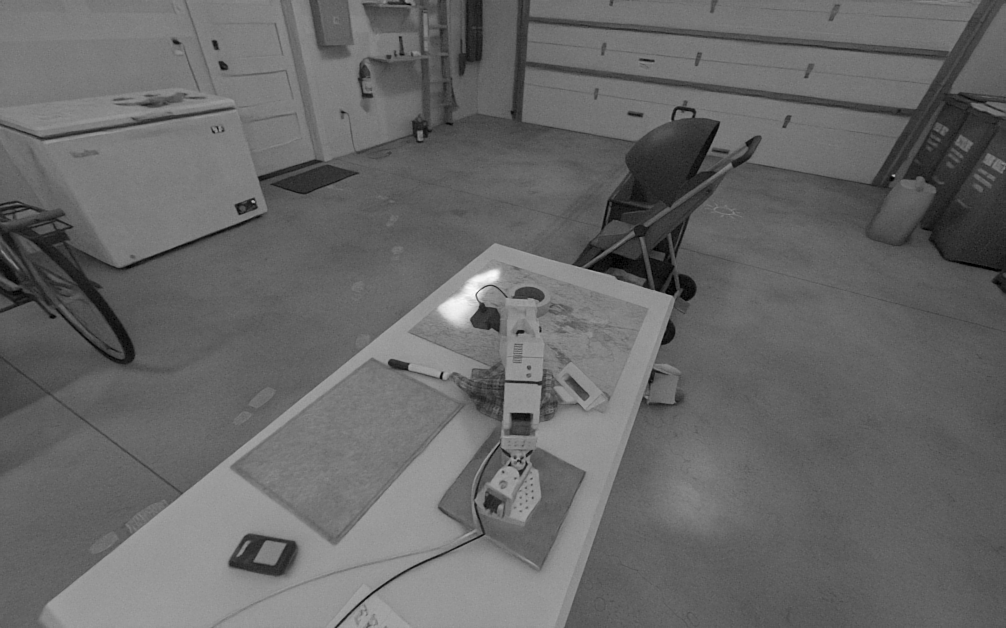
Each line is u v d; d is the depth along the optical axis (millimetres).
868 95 4578
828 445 1851
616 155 5348
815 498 1640
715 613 1304
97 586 536
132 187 2507
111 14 2694
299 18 3756
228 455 1642
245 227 3184
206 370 1993
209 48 3217
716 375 2171
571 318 1053
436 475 688
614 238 2227
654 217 2032
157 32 2926
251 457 693
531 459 709
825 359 2326
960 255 3350
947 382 2231
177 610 521
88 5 2591
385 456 708
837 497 1649
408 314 1031
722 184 4664
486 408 802
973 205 3268
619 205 2690
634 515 1542
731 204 4179
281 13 3713
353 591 548
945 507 1642
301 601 536
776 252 3369
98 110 2404
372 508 638
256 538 576
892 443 1881
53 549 1340
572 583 574
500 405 804
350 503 640
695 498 1611
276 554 558
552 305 1094
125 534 1389
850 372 2251
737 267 3127
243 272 2687
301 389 1933
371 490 658
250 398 1874
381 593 548
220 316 2321
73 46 2590
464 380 794
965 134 3699
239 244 2971
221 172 2931
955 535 1552
